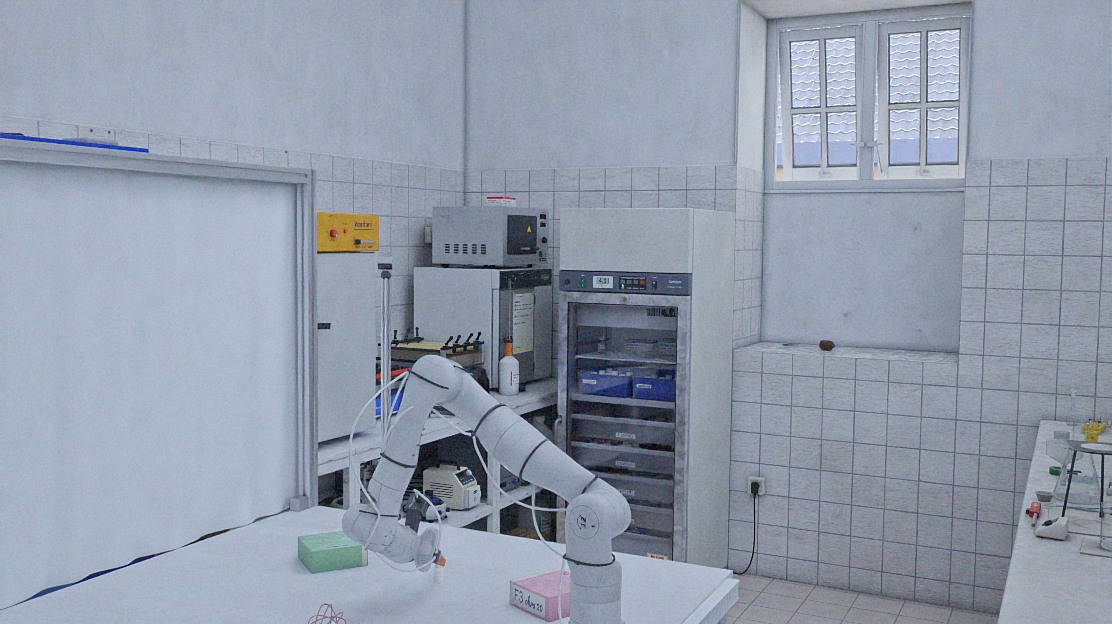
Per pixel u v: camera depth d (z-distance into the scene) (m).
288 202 2.874
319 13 4.609
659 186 5.220
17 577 2.149
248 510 2.758
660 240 4.450
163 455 2.500
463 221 5.032
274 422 2.846
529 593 2.123
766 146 5.475
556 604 2.086
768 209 5.485
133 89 3.725
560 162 5.474
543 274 5.340
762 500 5.067
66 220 2.233
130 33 3.703
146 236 2.438
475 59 5.675
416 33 5.282
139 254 2.424
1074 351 4.407
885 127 5.326
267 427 2.831
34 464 2.191
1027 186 4.455
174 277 2.503
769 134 5.465
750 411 5.069
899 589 4.792
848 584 4.899
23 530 2.160
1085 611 2.139
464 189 5.741
